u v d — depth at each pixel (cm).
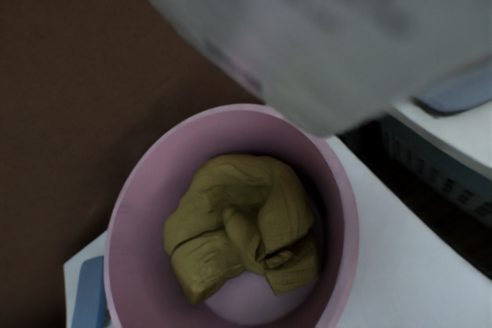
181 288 43.8
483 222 65.9
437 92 34.8
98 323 47.5
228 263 40.4
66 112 43.1
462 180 42.7
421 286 33.1
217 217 42.7
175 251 40.6
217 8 7.4
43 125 42.9
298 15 5.2
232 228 38.8
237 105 38.9
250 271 41.2
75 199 56.1
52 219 57.0
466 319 31.2
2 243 55.7
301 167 39.3
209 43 10.9
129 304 37.0
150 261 43.3
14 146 43.3
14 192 48.8
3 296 67.0
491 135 32.9
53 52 37.0
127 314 35.8
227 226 39.8
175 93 49.7
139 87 45.8
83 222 61.8
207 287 37.7
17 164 45.5
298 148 36.4
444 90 34.5
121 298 37.0
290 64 7.3
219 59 12.0
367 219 38.1
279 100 11.0
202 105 54.4
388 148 77.3
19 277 64.8
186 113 54.0
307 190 42.4
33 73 37.7
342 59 5.5
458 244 66.9
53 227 58.7
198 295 38.7
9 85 37.6
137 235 43.4
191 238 40.6
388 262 35.3
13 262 60.6
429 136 36.4
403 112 37.8
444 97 34.2
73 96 41.9
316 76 6.9
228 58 10.9
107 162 53.4
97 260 52.4
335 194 30.3
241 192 44.4
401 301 33.4
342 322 35.1
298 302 37.9
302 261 35.5
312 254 35.4
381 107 6.1
